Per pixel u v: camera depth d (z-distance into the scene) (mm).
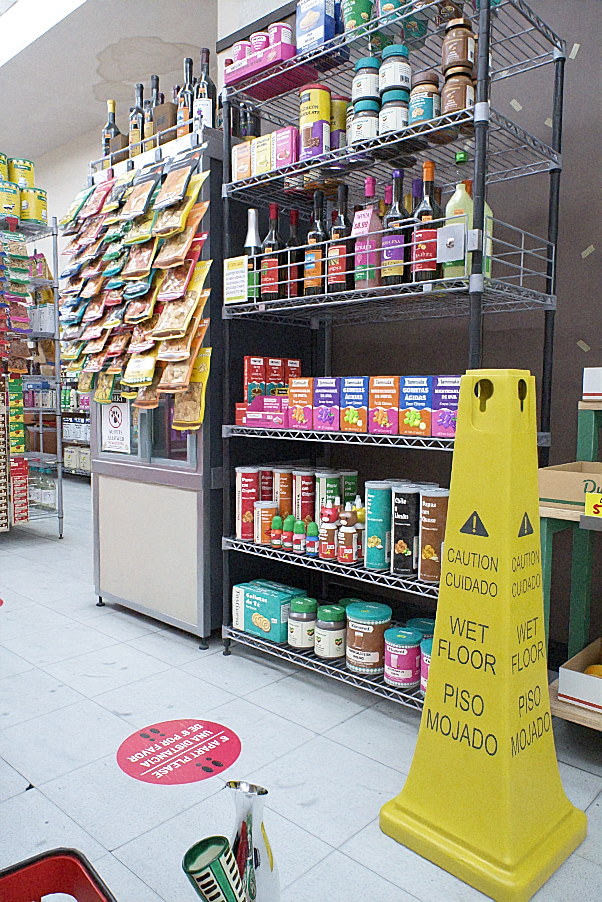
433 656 1299
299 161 1874
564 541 2081
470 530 1243
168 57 5095
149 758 1588
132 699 1895
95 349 2449
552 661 2124
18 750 1620
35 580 3089
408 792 1317
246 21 2909
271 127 2842
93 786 1474
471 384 1242
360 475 2615
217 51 3029
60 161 6949
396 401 1716
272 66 1931
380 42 1844
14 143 6881
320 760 1587
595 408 1691
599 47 1934
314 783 1493
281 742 1668
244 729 1731
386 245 1715
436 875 1210
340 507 1949
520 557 1223
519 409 1221
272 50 1904
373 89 1728
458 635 1260
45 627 2471
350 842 1297
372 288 1713
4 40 4744
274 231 2028
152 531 2435
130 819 1361
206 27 4674
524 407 1235
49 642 2323
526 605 1241
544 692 1289
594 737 1705
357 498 1998
